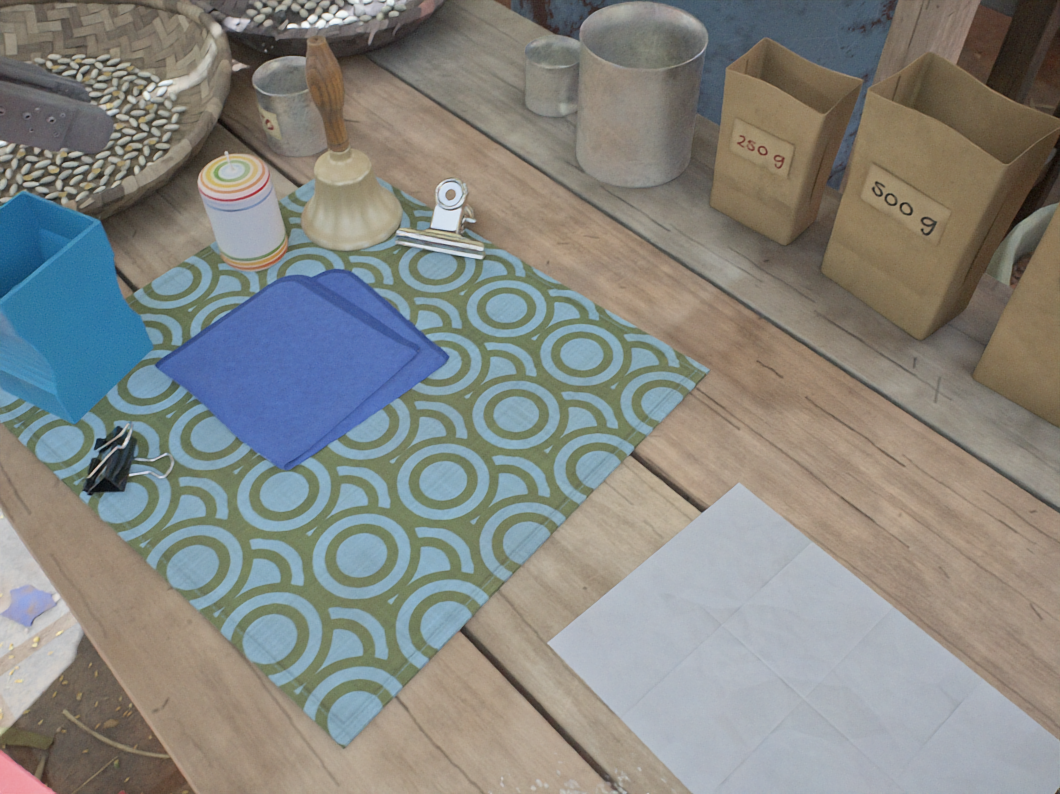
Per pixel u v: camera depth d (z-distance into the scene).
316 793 0.503
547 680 0.541
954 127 0.659
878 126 0.634
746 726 0.523
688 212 0.796
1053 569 0.584
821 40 1.013
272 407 0.657
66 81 0.567
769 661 0.547
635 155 0.792
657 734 0.521
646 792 0.502
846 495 0.618
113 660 0.550
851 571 0.584
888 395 0.673
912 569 0.584
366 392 0.664
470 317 0.717
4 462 0.639
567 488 0.619
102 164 0.832
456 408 0.662
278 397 0.663
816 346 0.702
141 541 0.596
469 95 0.905
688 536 0.599
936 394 0.671
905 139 0.622
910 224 0.652
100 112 0.559
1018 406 0.664
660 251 0.767
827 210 0.797
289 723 0.526
